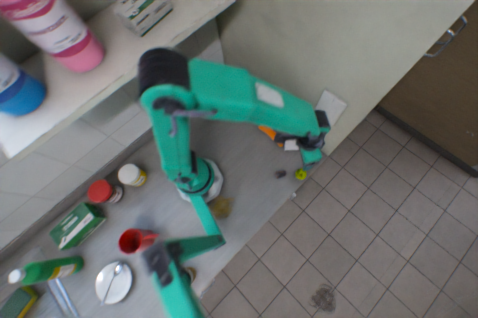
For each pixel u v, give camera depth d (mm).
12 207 646
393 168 1680
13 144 376
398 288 1415
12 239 728
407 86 1504
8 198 617
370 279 1442
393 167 1683
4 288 727
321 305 1412
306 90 632
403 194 1611
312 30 469
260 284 1472
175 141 365
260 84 344
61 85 414
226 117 326
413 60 362
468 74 1201
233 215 760
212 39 766
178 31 443
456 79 1260
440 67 1277
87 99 399
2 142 379
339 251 1510
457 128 1455
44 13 317
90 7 463
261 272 1496
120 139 773
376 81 442
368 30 382
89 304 695
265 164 816
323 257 1503
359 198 1624
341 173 1693
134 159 857
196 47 738
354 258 1492
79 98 401
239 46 732
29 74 391
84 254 748
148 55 261
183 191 696
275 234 1573
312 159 563
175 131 313
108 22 465
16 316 671
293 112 386
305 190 1666
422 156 1698
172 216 773
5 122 393
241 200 776
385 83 430
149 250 260
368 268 1464
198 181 640
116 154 810
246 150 840
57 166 662
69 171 707
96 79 414
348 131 623
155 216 776
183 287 248
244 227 745
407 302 1386
